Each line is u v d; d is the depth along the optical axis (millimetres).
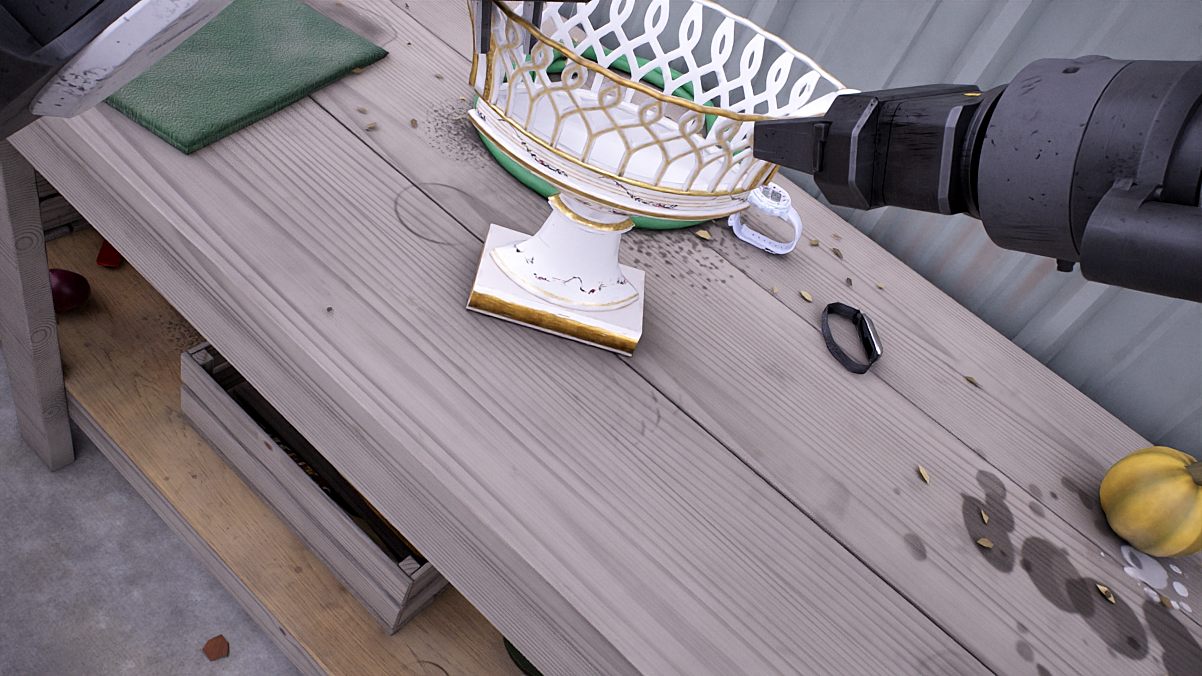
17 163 1009
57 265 1432
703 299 835
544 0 506
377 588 1158
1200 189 338
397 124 863
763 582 637
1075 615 716
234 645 1322
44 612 1267
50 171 823
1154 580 777
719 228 925
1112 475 789
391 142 841
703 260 877
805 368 816
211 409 1235
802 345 838
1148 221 327
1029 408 890
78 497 1394
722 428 728
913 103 417
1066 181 363
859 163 427
